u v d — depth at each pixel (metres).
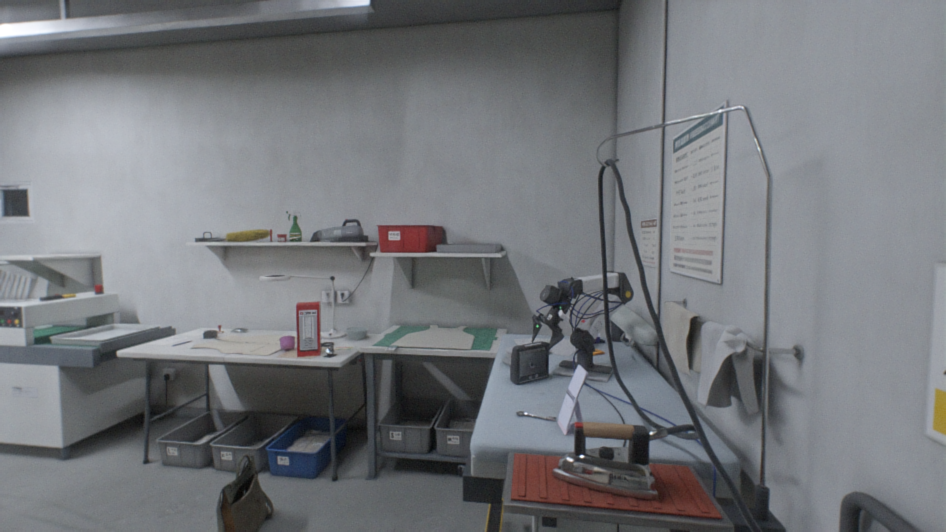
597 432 0.891
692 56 1.412
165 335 3.012
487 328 2.826
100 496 2.269
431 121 2.855
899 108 0.614
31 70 3.305
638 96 2.130
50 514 2.122
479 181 2.830
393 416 2.719
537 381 1.518
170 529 2.012
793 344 0.858
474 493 1.092
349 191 2.971
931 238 0.563
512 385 1.477
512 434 1.110
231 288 3.154
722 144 1.167
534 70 2.735
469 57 2.792
